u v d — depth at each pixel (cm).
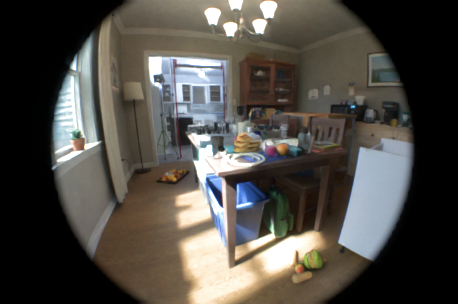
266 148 93.3
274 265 100.9
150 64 342.3
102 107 142.0
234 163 81.6
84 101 131.4
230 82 319.3
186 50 277.5
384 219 77.0
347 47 253.2
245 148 106.3
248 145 104.5
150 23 226.4
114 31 195.1
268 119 333.7
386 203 76.4
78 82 122.3
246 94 302.9
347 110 234.7
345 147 242.2
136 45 245.6
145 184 223.9
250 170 80.4
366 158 84.9
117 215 151.3
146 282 85.9
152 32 248.0
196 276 93.5
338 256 102.0
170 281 88.8
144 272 93.0
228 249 95.0
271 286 86.1
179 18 221.9
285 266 99.4
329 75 299.3
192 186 218.7
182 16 217.0
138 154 285.0
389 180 74.8
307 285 84.0
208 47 290.3
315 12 200.0
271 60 310.2
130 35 237.9
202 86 689.0
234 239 94.6
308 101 359.4
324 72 308.9
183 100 674.3
